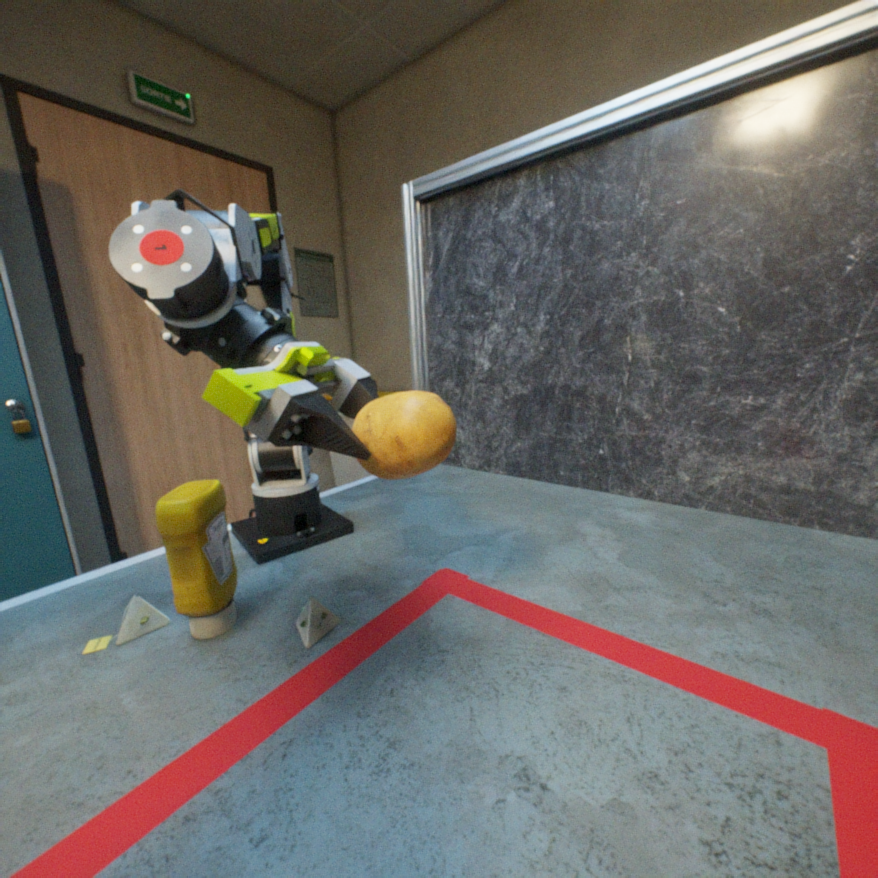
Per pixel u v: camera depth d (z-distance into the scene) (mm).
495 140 1808
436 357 919
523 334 777
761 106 516
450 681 329
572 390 738
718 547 524
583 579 465
